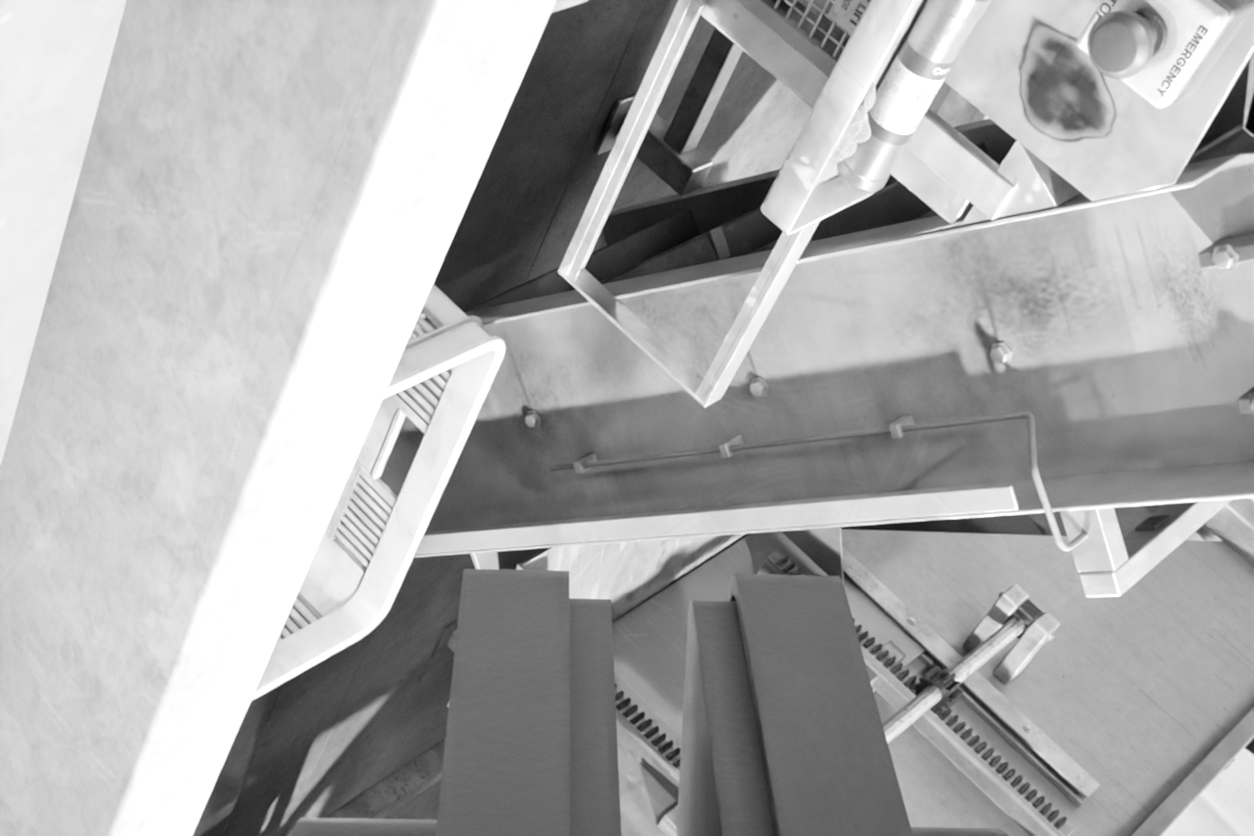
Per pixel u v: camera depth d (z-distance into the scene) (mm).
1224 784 3166
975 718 2296
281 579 460
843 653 87
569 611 90
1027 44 1305
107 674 476
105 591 465
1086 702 2379
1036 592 2483
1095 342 1437
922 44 1302
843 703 84
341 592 1979
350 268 380
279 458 415
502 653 86
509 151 2176
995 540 2524
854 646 88
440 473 1826
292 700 2885
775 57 1450
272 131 376
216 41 378
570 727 83
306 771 3157
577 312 1772
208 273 402
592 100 2237
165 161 399
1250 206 1322
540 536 1811
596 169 2372
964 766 2203
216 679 474
